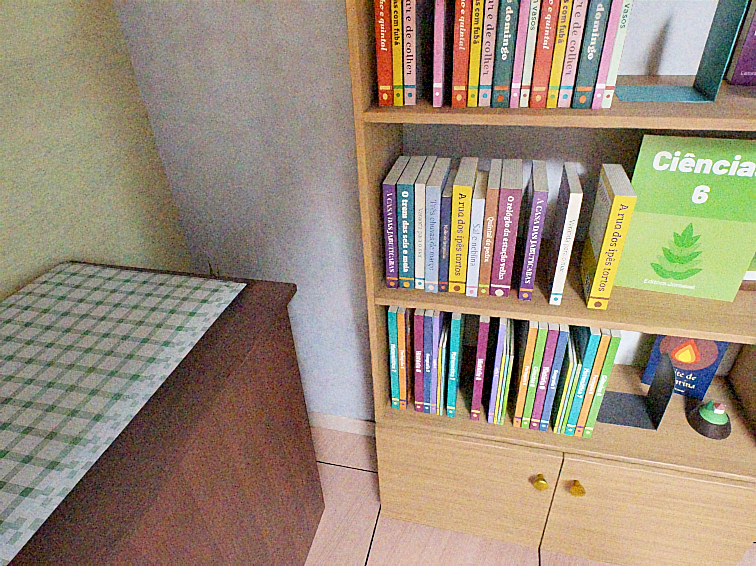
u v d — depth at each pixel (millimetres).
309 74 967
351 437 1559
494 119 655
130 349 668
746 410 1029
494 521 1148
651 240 810
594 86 644
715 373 1126
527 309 828
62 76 884
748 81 725
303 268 1248
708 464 933
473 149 967
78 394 598
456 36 641
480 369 959
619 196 707
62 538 468
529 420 1007
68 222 927
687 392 1071
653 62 814
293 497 980
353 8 619
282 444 896
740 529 966
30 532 453
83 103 934
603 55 614
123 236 1068
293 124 1034
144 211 1124
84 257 971
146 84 1062
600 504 1023
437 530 1291
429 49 781
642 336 1117
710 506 949
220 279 855
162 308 743
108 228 1024
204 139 1105
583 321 801
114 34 990
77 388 607
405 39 664
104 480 521
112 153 1015
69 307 760
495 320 1189
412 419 1056
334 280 1246
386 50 670
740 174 714
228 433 695
